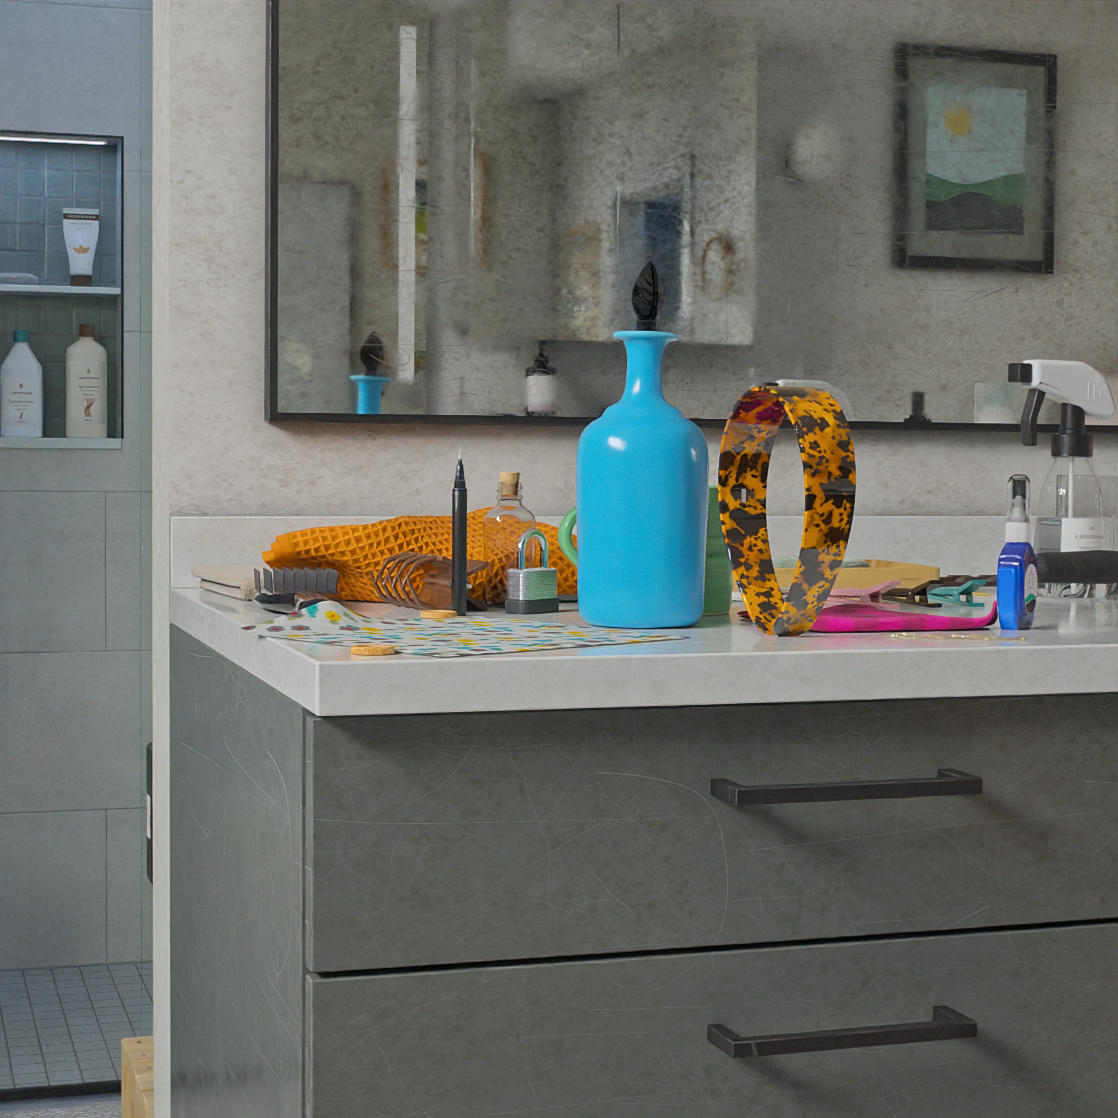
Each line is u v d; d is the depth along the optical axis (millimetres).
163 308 1769
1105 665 1275
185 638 1644
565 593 1592
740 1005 1239
